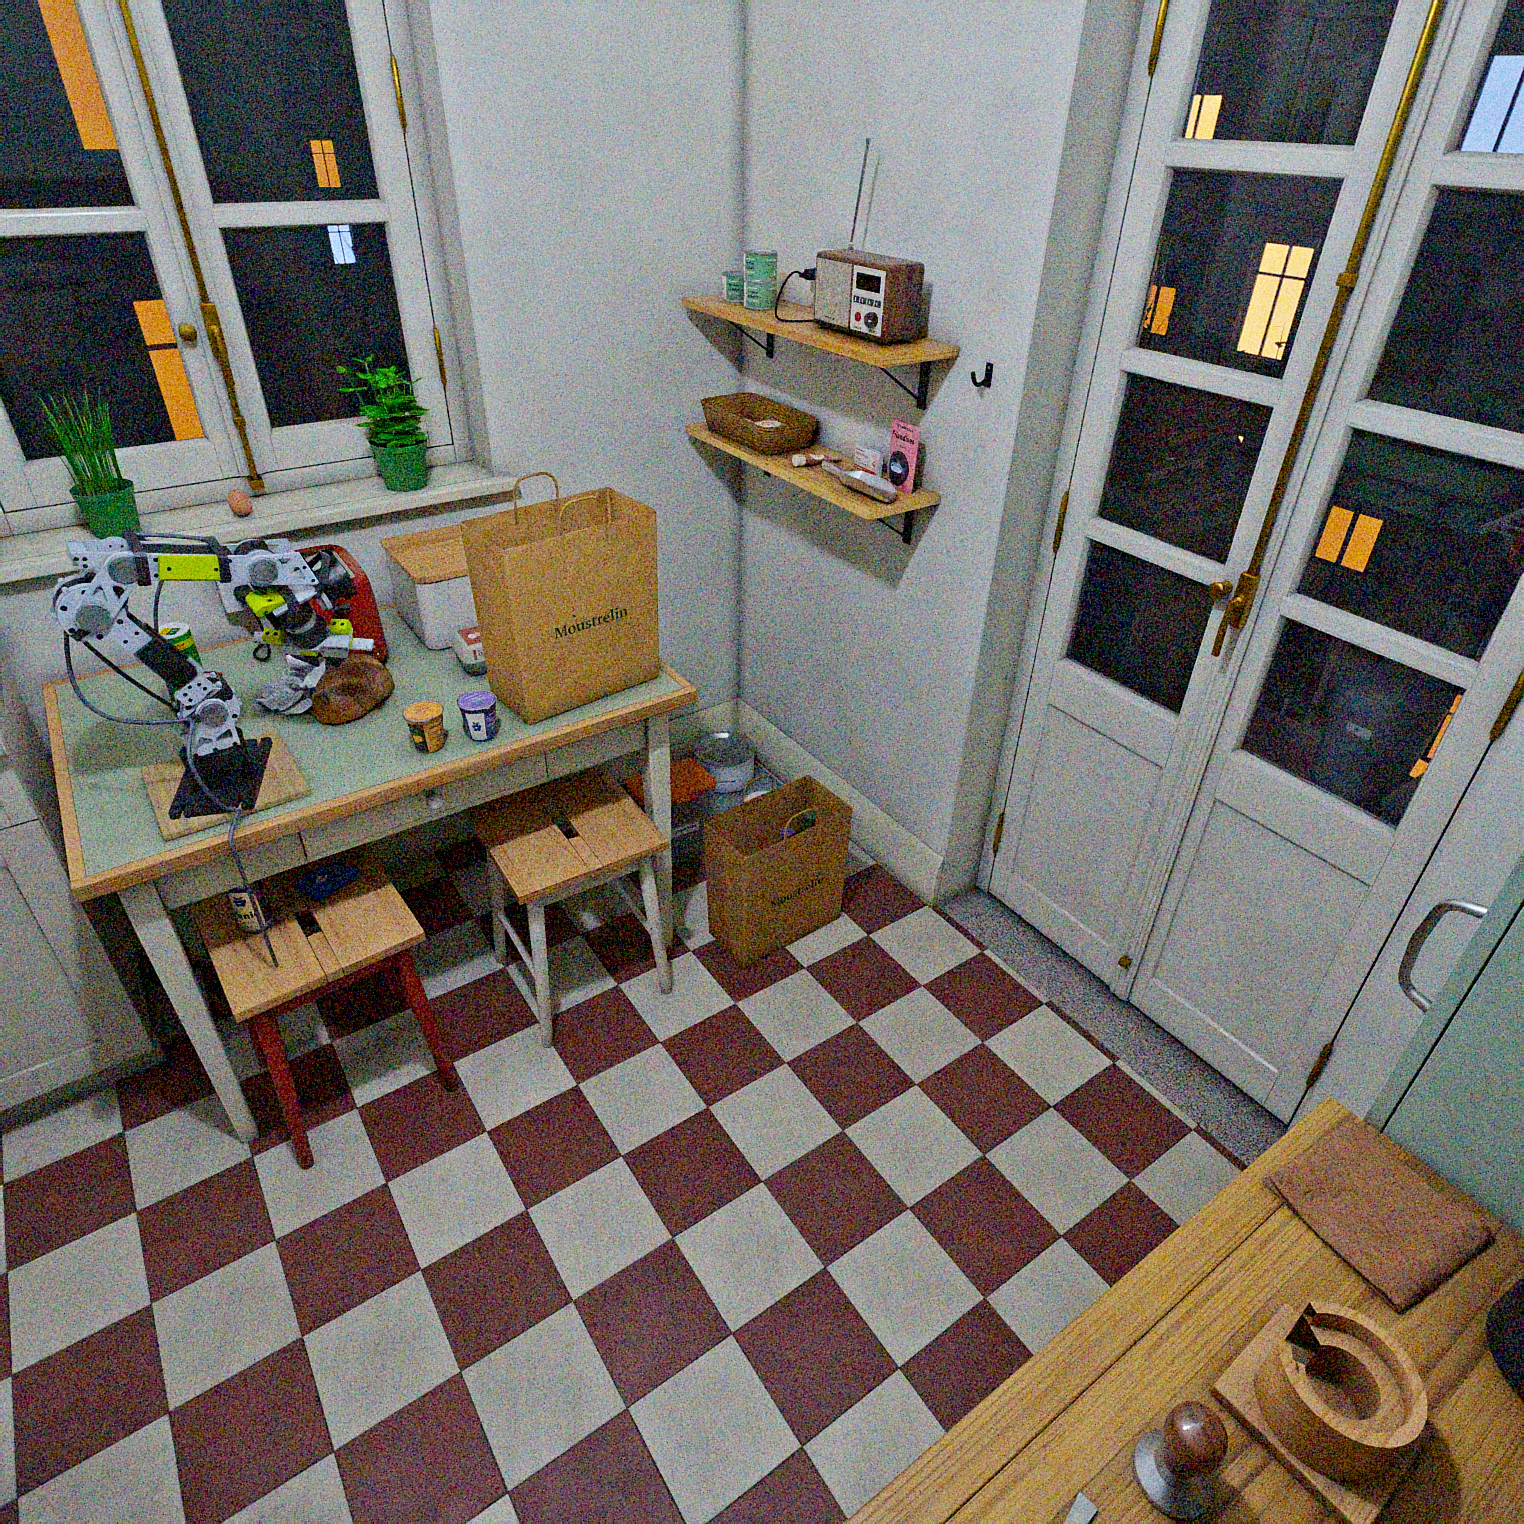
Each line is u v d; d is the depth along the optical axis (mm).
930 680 2289
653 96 2095
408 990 1863
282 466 2149
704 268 2347
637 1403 1559
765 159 2210
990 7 1626
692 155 2203
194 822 1562
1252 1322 819
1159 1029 2217
